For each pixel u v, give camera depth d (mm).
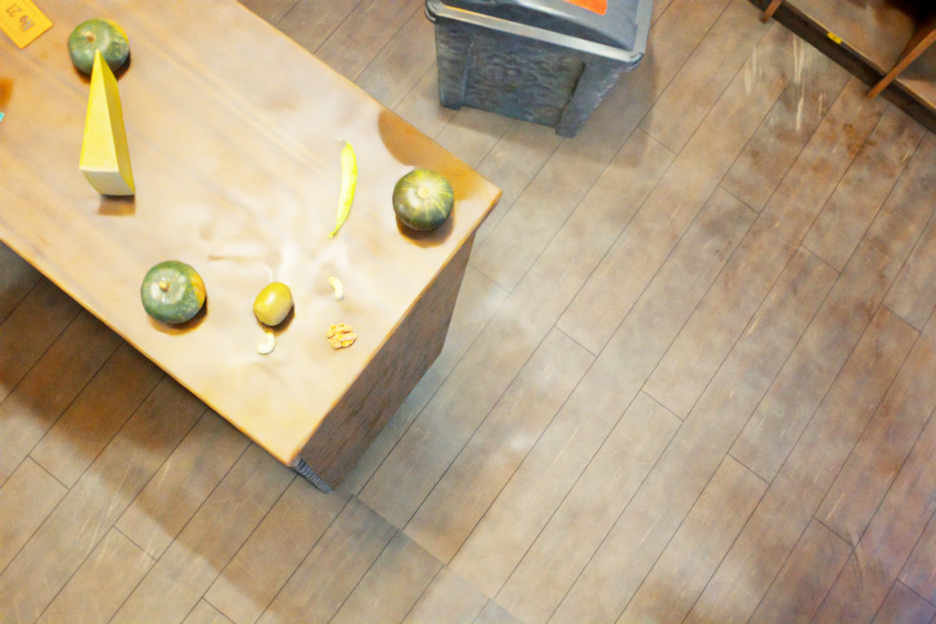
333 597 1890
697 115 2226
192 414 1959
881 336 2124
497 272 2089
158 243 1100
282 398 1067
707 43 2278
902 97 2239
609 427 2022
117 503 1901
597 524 1969
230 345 1077
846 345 2112
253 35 1177
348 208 1124
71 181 1110
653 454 2015
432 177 1087
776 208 2182
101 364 1969
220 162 1131
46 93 1136
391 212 1132
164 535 1893
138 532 1891
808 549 1989
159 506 1907
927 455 2062
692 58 2264
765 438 2043
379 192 1137
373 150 1150
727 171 2196
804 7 2191
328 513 1931
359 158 1146
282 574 1894
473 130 2169
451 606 1904
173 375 1065
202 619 1859
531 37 1743
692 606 1941
